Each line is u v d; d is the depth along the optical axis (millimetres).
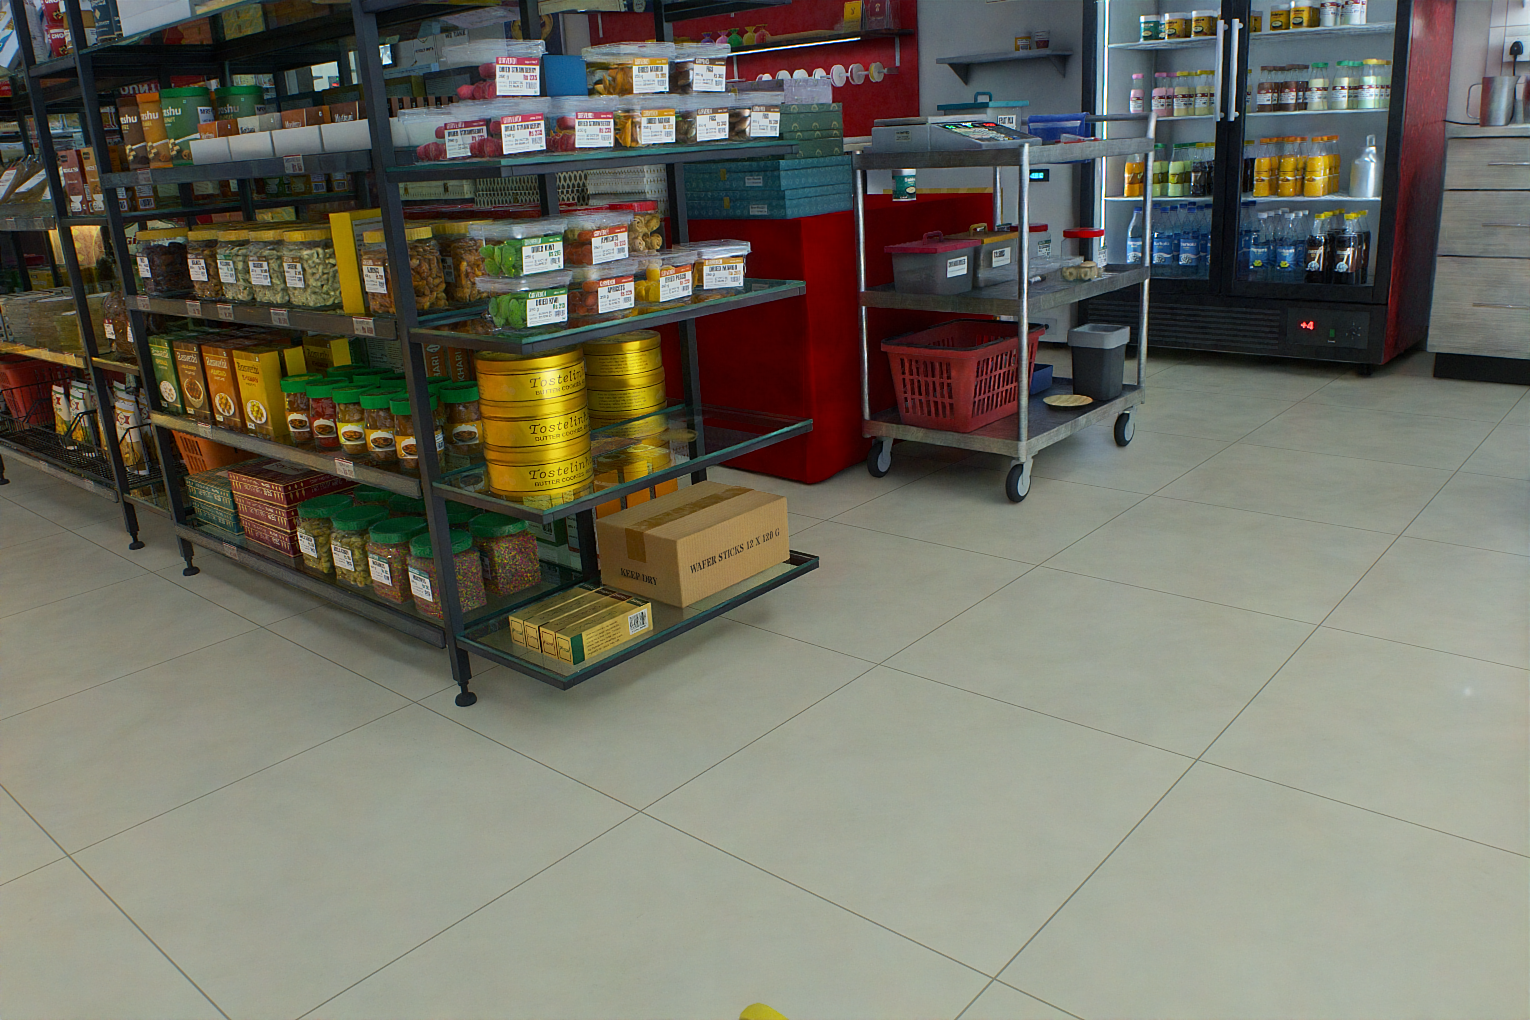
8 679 2274
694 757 1847
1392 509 2766
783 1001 1310
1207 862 1505
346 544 2227
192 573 2808
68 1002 1359
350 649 2329
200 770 1887
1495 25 4037
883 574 2557
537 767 1843
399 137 1832
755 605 2431
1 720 2099
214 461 2900
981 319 3384
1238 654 2078
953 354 2982
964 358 2987
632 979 1359
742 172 3121
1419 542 2548
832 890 1500
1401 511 2749
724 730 1926
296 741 1968
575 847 1626
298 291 2100
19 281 4347
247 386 2345
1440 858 1476
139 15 2204
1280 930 1369
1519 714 1809
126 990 1377
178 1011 1338
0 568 2945
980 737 1854
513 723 1990
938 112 5636
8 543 3149
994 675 2060
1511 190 4083
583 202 3685
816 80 3144
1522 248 3718
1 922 1515
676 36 6579
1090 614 2287
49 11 2525
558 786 1785
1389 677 1957
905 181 3547
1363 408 3700
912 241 3412
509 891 1536
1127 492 3010
